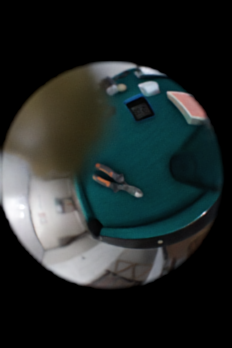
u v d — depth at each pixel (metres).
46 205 1.600
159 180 0.129
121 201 0.198
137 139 0.160
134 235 0.122
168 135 0.102
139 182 0.162
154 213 0.130
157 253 0.310
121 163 0.197
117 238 0.157
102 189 0.252
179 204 0.088
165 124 0.100
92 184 0.296
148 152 0.144
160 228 0.084
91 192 0.304
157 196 0.130
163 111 0.089
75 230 1.887
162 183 0.124
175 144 0.094
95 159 0.280
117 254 0.658
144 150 0.151
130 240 0.127
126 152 0.185
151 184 0.142
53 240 0.918
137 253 0.528
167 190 0.114
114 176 0.188
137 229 0.120
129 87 0.129
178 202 0.091
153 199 0.136
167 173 0.115
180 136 0.080
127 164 0.185
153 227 0.096
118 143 0.202
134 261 0.358
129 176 0.181
